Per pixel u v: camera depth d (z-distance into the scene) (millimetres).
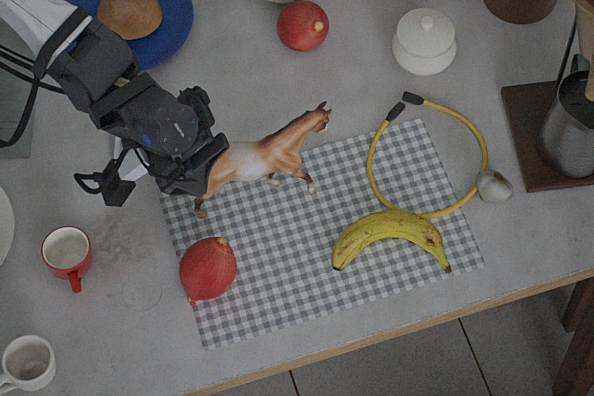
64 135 1766
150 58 1814
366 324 1608
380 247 1661
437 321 1624
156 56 1814
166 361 1591
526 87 1765
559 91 1633
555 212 1680
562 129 1625
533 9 1805
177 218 1692
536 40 1821
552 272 1636
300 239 1670
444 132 1748
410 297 1625
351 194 1702
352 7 1862
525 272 1637
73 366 1592
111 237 1682
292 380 2369
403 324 1606
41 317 1627
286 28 1775
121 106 1414
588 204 1684
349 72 1804
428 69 1754
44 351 1576
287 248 1664
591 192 1693
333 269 1646
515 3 1796
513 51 1813
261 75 1806
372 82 1794
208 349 1596
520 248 1655
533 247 1655
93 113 1409
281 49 1828
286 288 1635
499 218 1678
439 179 1709
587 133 1604
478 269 1641
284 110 1775
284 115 1770
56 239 1638
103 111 1409
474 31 1833
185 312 1624
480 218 1679
